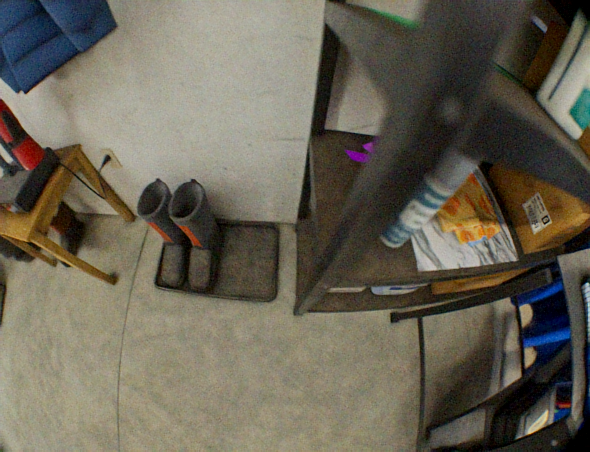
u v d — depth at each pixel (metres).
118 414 0.523
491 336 0.708
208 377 0.687
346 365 0.725
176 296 0.853
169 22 0.307
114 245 0.958
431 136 0.095
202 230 0.752
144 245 0.969
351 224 0.197
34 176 0.404
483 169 0.538
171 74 0.427
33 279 0.779
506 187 0.447
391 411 0.599
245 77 0.453
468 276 0.376
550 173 0.090
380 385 0.669
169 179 0.792
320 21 0.325
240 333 0.791
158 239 0.990
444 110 0.079
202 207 0.695
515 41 0.200
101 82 0.399
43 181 0.449
